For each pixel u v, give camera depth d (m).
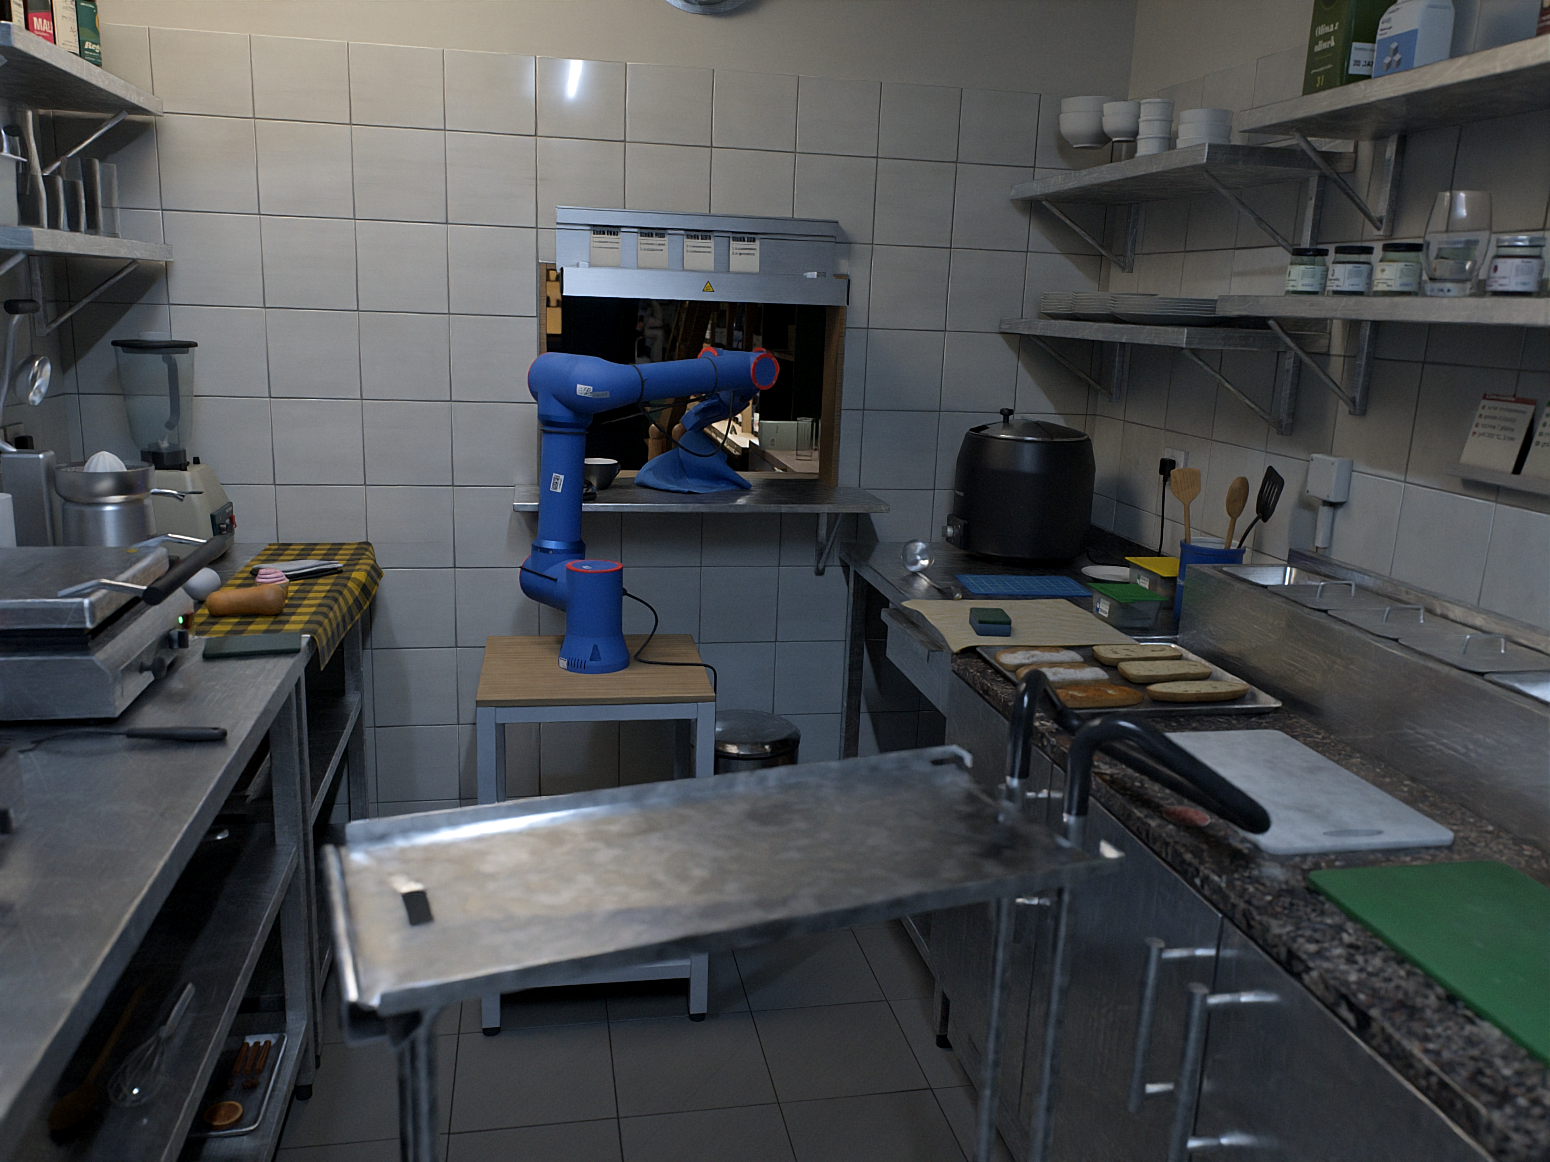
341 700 2.839
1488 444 1.846
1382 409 2.099
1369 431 2.132
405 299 2.777
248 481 2.803
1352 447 2.177
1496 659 1.677
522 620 3.001
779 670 3.161
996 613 2.296
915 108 2.896
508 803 1.330
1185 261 2.728
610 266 2.816
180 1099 1.440
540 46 2.711
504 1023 2.486
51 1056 0.964
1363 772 1.701
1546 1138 0.946
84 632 1.626
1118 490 3.047
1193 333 2.180
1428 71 1.637
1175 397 2.774
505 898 1.161
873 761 1.512
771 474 3.242
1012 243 3.017
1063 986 1.404
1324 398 2.253
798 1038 2.474
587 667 2.449
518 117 2.733
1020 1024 1.910
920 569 2.785
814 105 2.850
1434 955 1.193
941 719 3.284
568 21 2.710
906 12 2.845
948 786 1.474
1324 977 1.173
